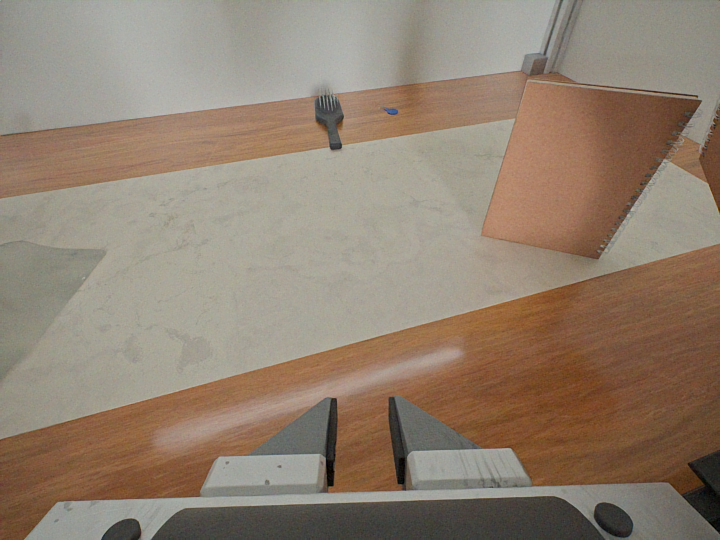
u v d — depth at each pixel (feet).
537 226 1.414
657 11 2.130
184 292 1.324
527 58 2.818
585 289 1.330
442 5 2.420
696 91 2.035
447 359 1.135
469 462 0.293
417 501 0.198
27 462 0.936
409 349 1.160
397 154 2.004
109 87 2.183
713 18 1.893
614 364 1.120
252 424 1.000
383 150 2.035
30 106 2.132
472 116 2.342
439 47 2.605
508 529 0.169
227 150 2.051
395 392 1.061
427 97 2.558
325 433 0.354
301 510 0.187
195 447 0.959
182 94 2.324
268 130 2.219
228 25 2.148
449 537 0.165
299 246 1.491
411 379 1.089
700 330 1.205
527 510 0.182
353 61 2.496
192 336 1.193
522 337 1.189
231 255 1.457
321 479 0.282
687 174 1.851
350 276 1.375
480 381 1.084
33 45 1.953
